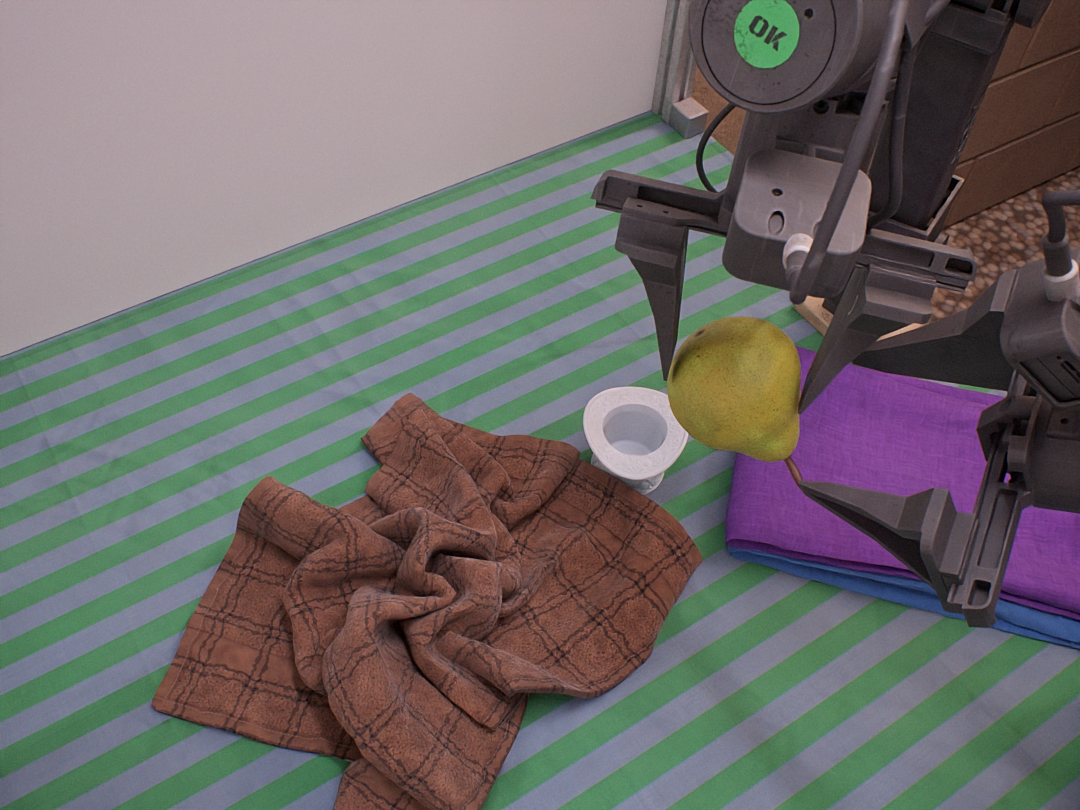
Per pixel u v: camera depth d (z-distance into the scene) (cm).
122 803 64.4
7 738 66.7
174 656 70.6
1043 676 71.9
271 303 91.5
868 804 66.0
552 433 83.6
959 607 41.5
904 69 38.1
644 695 70.0
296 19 80.1
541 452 80.8
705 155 106.7
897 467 80.2
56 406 83.6
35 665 69.8
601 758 67.2
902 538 46.5
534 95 100.0
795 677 71.2
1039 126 220.2
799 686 70.8
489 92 96.5
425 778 61.6
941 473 80.2
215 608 72.2
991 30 59.0
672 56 103.9
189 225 88.0
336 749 66.5
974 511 43.3
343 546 70.2
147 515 77.5
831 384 83.2
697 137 108.6
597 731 68.4
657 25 102.7
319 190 93.3
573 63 100.0
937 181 71.9
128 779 65.3
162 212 85.6
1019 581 72.6
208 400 84.5
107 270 86.5
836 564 75.0
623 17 99.4
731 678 71.0
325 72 84.9
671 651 72.1
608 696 69.9
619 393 80.1
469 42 91.1
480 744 65.7
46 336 87.7
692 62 104.9
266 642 71.0
